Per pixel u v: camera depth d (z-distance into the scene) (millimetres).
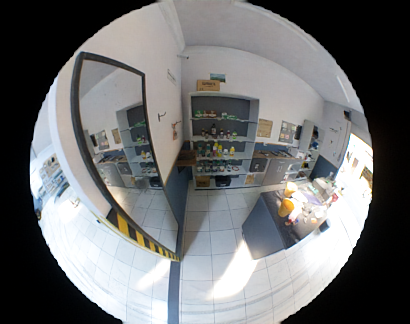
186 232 1360
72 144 85
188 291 539
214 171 1980
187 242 1211
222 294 482
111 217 214
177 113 1215
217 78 1206
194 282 668
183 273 781
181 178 1530
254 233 888
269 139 1821
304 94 1014
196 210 1742
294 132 1612
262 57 748
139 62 232
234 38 459
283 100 1278
